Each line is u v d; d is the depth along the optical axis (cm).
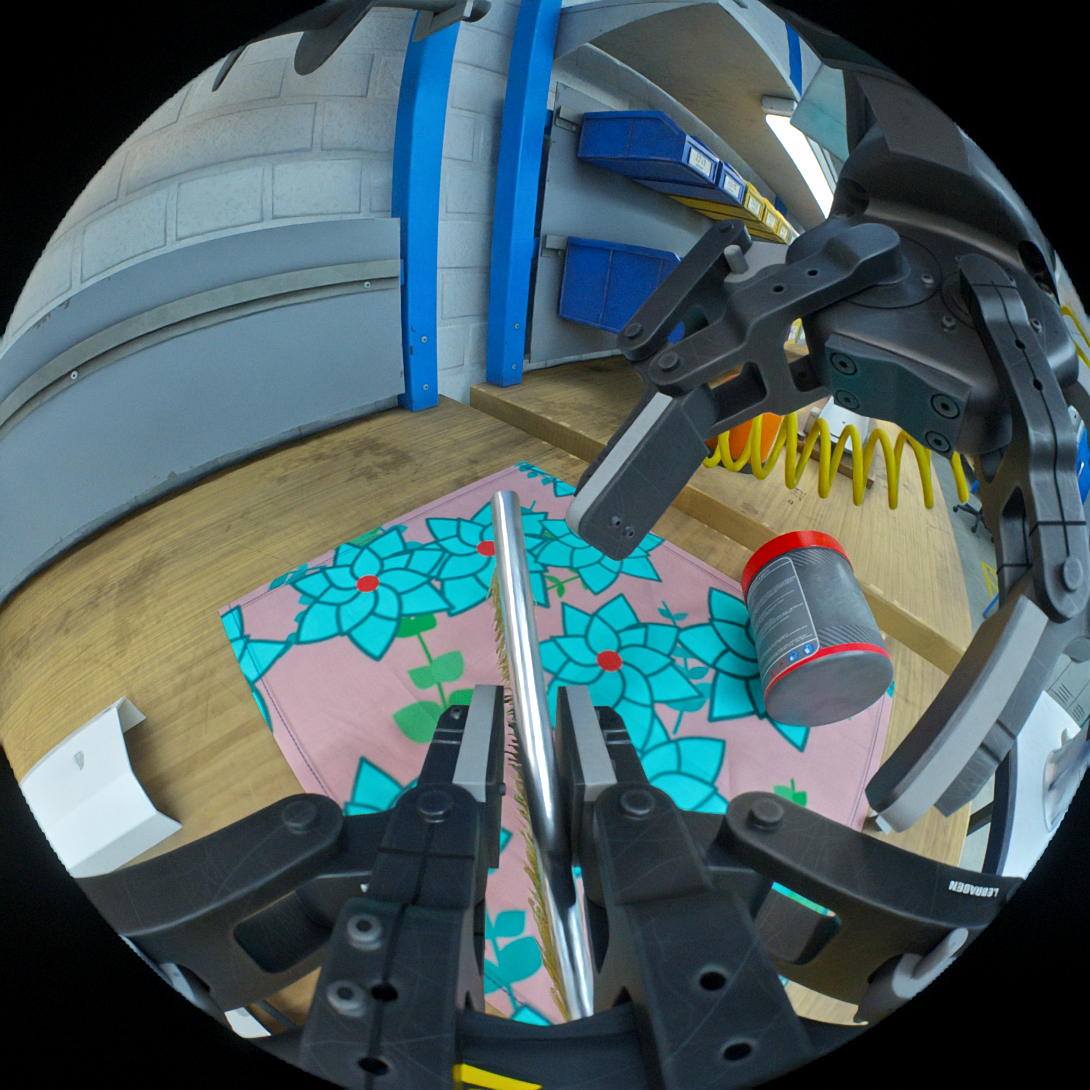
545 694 6.9
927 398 5.3
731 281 9.4
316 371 35.0
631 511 9.4
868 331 5.9
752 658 23.7
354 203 32.9
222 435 30.4
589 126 36.6
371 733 17.9
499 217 42.4
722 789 17.1
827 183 60.5
